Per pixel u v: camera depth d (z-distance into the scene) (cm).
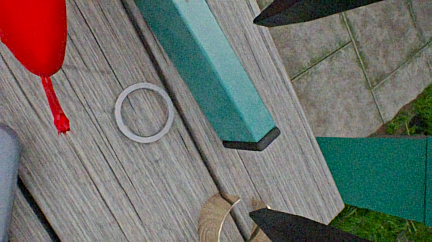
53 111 11.8
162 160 21.5
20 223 17.5
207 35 18.1
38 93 18.2
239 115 19.0
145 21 21.4
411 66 176.6
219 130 22.6
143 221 20.7
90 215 19.2
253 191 24.9
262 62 25.9
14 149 14.6
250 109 19.2
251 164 24.9
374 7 163.7
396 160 36.7
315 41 142.6
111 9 20.4
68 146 18.8
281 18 10.8
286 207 26.3
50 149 18.4
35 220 17.9
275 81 26.5
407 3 177.9
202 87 20.7
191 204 22.3
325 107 143.5
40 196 18.0
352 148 42.3
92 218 19.2
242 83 19.0
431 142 33.4
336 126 146.3
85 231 19.0
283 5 10.0
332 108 145.6
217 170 23.5
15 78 17.7
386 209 37.0
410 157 35.3
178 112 23.5
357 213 143.3
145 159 21.0
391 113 165.9
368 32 160.4
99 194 19.5
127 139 20.5
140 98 21.0
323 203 28.3
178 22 18.1
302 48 138.6
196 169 22.7
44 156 18.2
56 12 10.1
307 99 138.6
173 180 21.8
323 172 28.5
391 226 155.8
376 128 159.8
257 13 25.9
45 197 18.1
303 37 139.2
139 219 20.6
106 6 20.3
